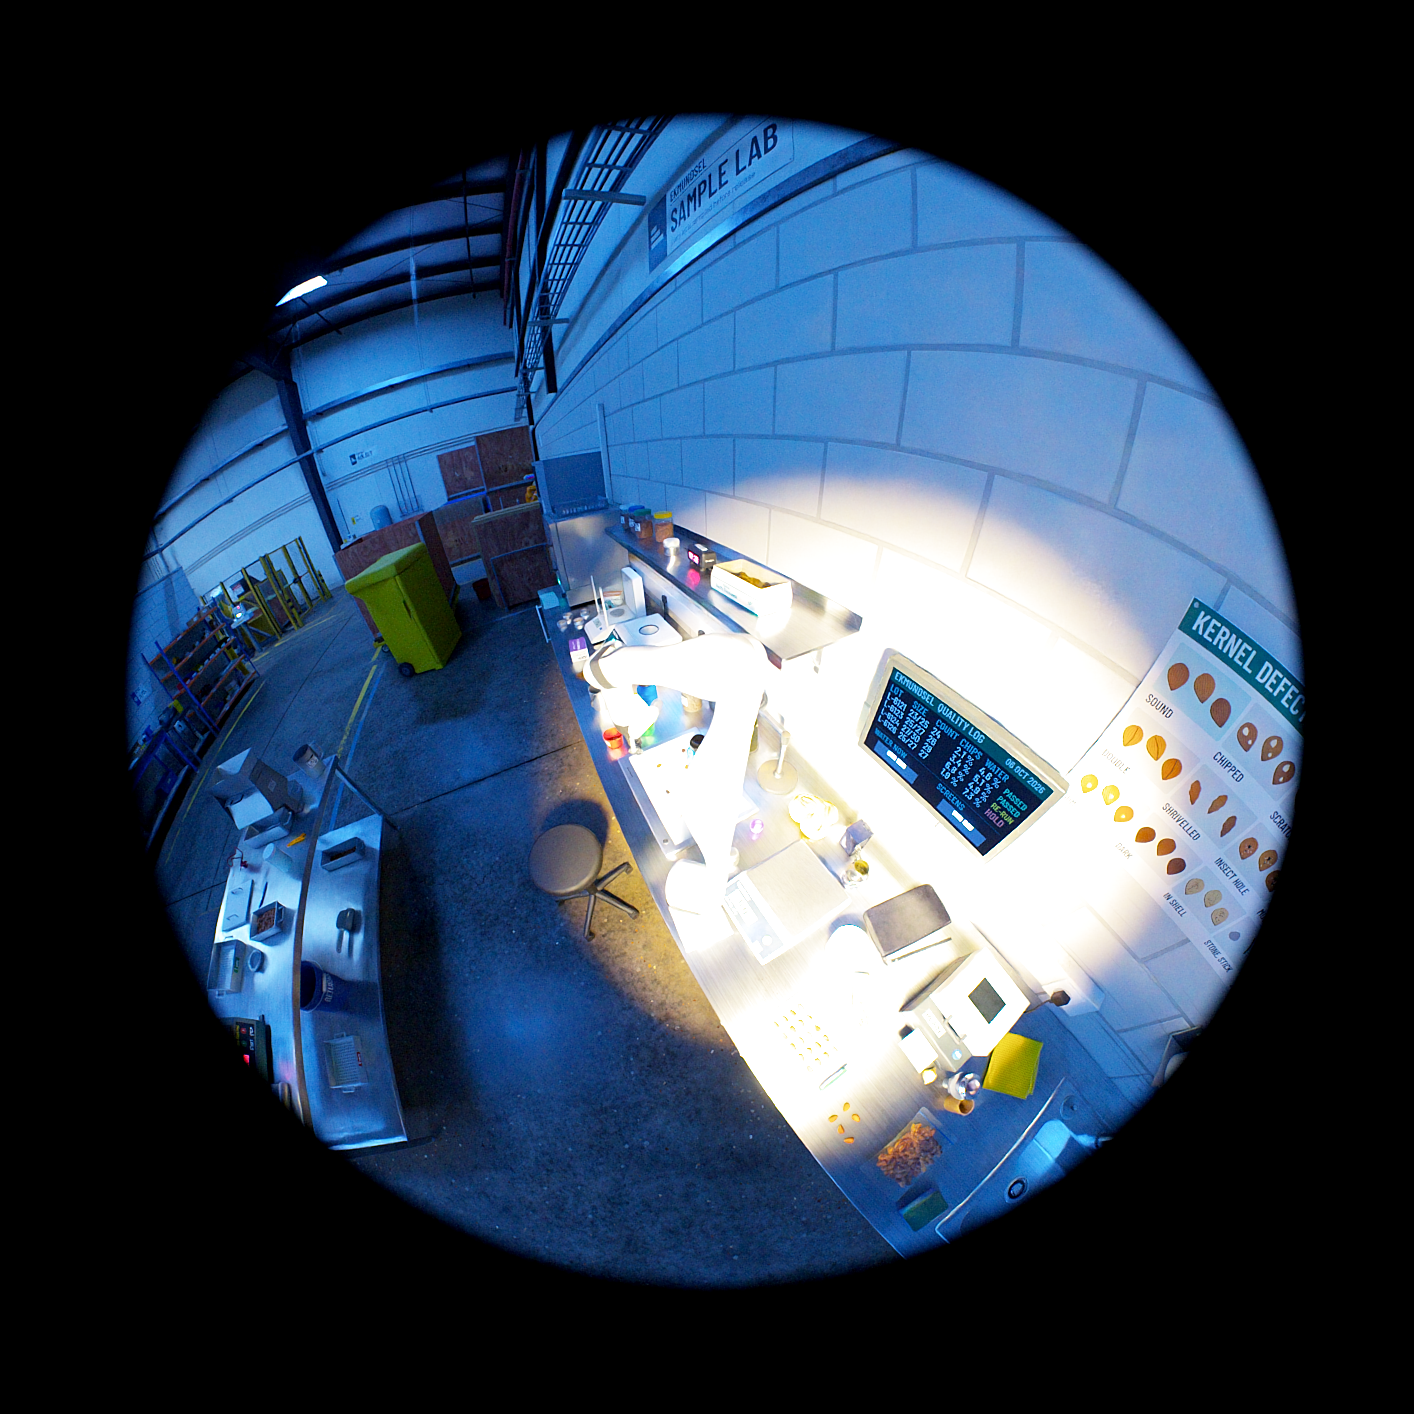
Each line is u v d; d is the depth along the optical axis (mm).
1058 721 455
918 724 670
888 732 757
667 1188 604
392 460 6318
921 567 620
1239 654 154
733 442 962
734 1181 634
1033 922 534
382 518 6739
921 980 639
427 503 7710
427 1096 716
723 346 781
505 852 1798
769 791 1105
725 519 1178
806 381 632
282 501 4781
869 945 672
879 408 528
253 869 749
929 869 849
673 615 1989
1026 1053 418
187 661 1943
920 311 344
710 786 494
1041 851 524
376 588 2486
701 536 1358
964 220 165
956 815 634
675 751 1219
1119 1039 286
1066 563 368
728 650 425
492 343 5860
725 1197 575
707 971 706
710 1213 515
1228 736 180
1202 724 219
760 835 995
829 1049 543
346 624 4666
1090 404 226
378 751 2345
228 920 515
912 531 603
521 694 2919
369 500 6579
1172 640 246
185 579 1788
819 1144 379
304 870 845
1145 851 313
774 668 1258
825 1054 531
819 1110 441
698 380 955
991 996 482
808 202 307
